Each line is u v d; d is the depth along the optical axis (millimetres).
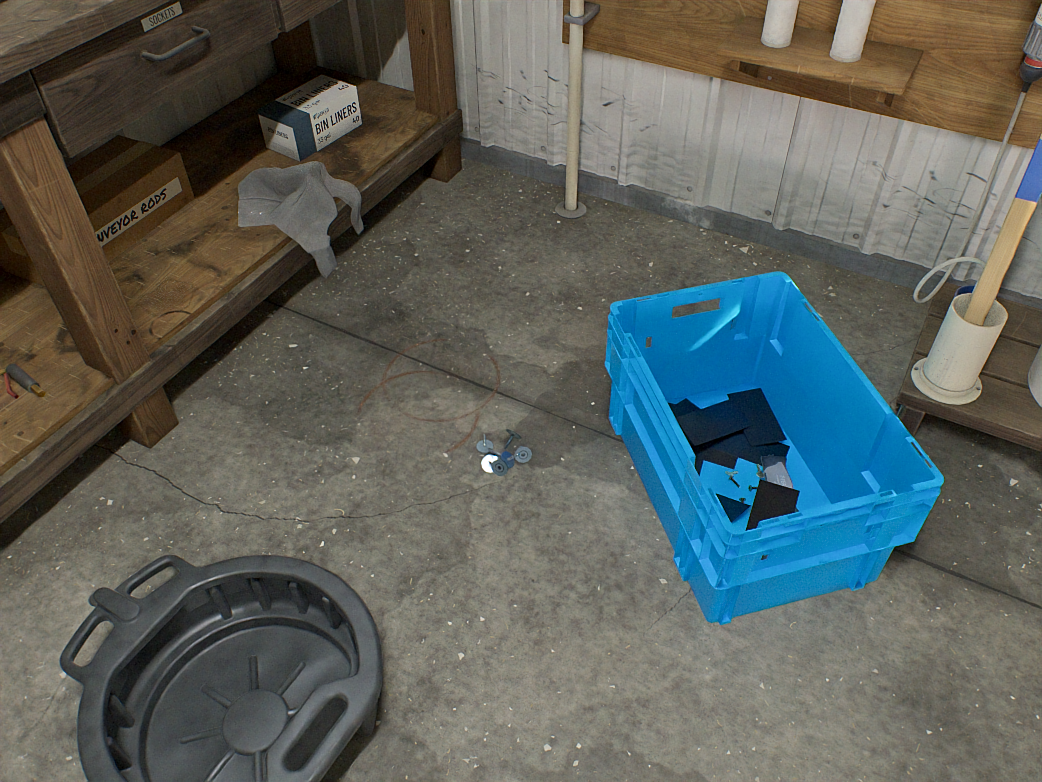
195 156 2319
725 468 1816
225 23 1654
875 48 1853
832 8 1880
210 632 1543
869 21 1763
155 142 2391
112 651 1384
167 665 1500
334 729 1289
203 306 1891
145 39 1512
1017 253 2060
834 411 1671
